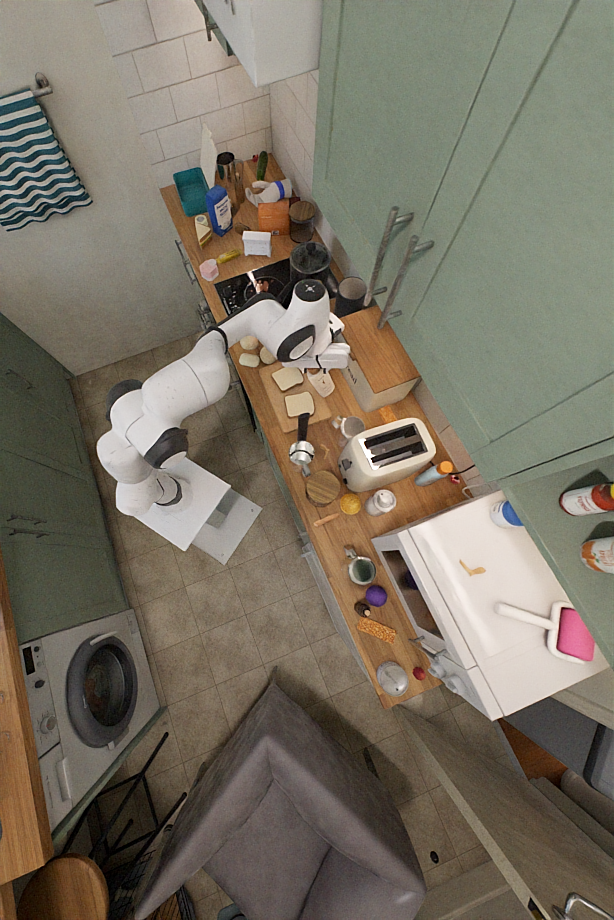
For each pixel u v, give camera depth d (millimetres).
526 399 407
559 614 661
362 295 1139
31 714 1002
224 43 830
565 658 640
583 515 496
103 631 1498
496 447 477
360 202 568
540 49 262
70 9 956
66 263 1581
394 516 1030
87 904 1005
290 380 1134
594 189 270
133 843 1373
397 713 1596
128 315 1978
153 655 1785
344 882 1025
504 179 332
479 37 299
